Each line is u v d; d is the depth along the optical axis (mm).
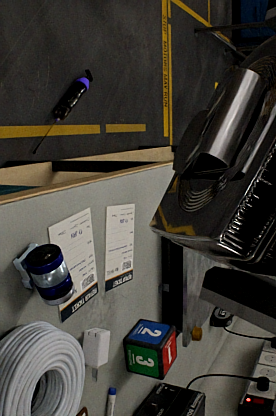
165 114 3153
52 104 1910
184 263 904
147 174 827
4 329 484
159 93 3025
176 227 112
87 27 2116
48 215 549
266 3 4605
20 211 499
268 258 89
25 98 1739
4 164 1657
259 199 85
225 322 1328
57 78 1927
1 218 470
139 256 819
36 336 469
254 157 86
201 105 3951
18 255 500
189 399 878
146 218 837
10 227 484
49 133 1906
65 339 509
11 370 428
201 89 3922
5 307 484
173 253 929
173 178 138
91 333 641
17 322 505
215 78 4336
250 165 86
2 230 472
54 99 1920
